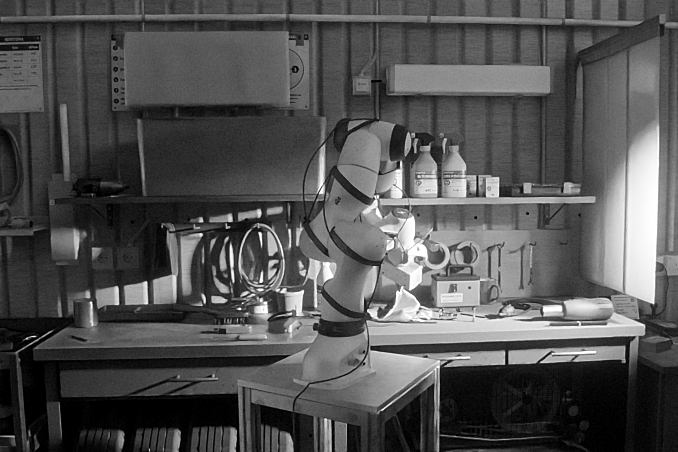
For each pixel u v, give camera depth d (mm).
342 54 2382
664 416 1983
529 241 2472
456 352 1960
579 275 2520
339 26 2371
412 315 2077
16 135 2310
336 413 1367
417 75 2312
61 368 1873
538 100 2452
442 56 2409
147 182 2064
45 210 2344
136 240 2379
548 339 1981
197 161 2067
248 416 1495
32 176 2331
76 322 2110
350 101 2402
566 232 2482
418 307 2135
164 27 2323
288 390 1427
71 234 2305
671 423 1987
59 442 1898
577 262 2515
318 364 1459
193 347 1877
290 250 2437
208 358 1904
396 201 2196
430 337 1928
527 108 2450
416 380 1505
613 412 2284
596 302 2040
